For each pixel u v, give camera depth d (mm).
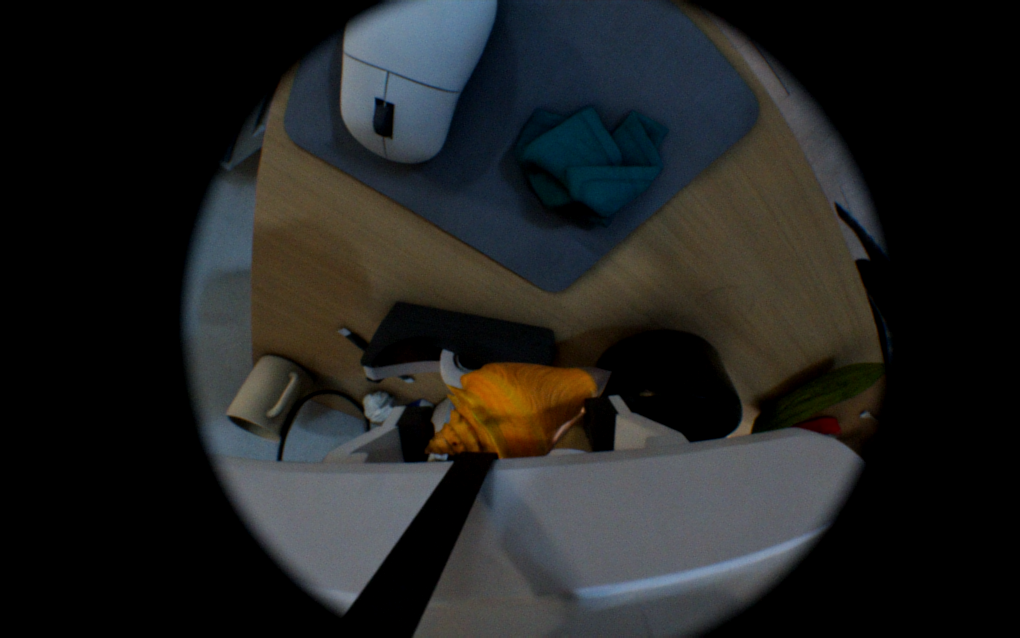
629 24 123
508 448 112
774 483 67
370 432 105
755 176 173
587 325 287
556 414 120
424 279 258
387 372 258
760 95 140
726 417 253
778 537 53
